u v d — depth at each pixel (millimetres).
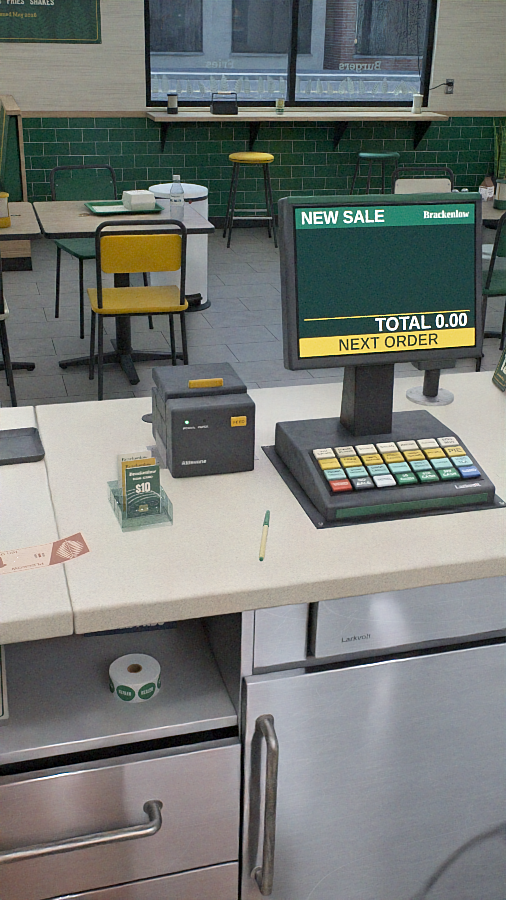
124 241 4020
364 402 1649
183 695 1516
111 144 7529
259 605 1350
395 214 1537
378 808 1589
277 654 1438
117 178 7644
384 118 7669
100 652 1612
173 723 1456
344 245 1523
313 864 1601
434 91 8063
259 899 1599
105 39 7226
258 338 5335
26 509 1527
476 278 1594
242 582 1346
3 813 1386
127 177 7662
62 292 6104
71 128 7404
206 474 1649
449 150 8297
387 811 1598
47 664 1579
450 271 1578
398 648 1510
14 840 1411
